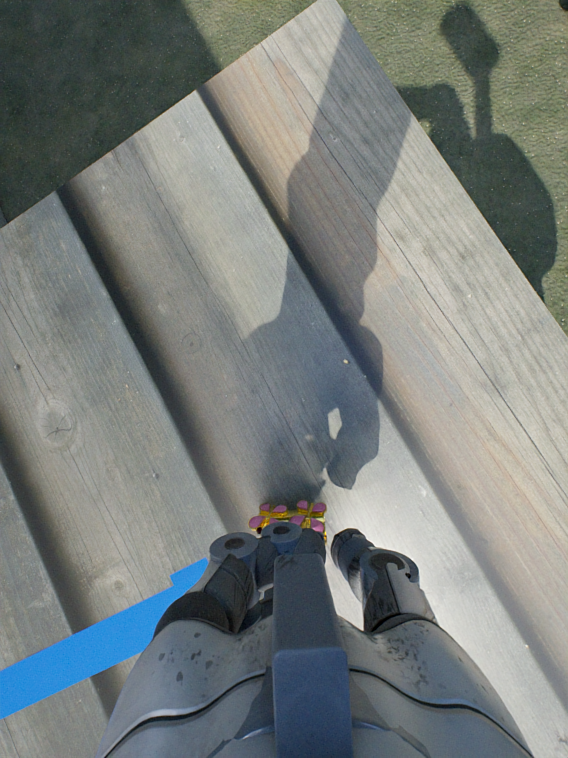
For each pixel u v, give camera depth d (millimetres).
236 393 227
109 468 240
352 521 211
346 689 53
